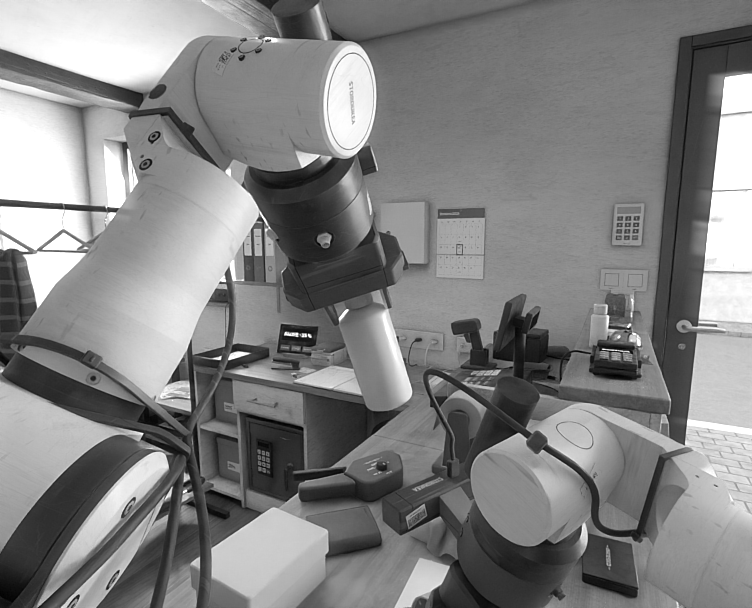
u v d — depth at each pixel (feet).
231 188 0.812
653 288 6.066
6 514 0.505
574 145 6.296
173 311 0.756
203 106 0.939
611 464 1.036
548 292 6.709
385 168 7.689
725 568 0.755
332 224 1.114
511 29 6.485
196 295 0.797
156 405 0.743
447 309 7.490
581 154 6.269
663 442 1.018
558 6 6.171
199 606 0.576
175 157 0.791
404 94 7.363
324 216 1.086
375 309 1.618
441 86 7.064
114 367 0.689
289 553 1.921
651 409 2.676
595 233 6.313
